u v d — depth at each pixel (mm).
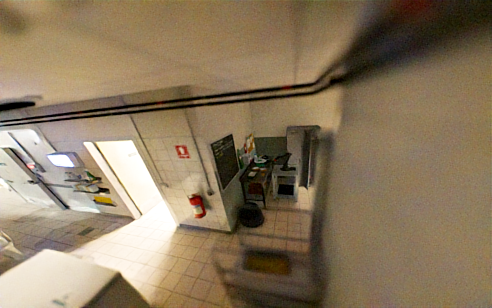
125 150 2856
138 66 812
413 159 283
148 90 1595
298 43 709
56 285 1260
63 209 3631
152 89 1556
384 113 374
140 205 3130
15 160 3000
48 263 1467
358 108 524
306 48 770
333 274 831
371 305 430
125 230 2809
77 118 1972
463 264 199
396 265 327
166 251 2301
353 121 567
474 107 188
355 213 545
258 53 791
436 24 145
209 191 2064
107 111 1879
